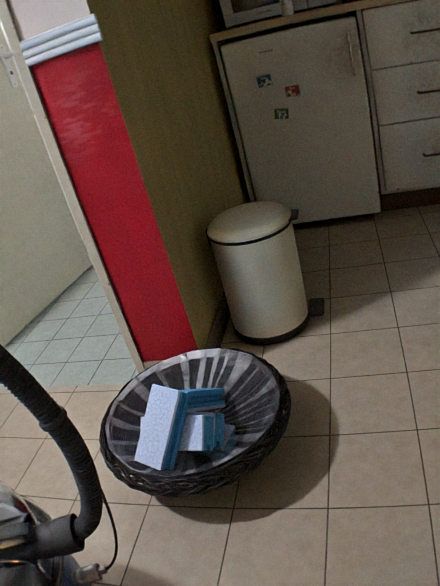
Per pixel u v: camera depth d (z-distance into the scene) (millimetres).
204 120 1629
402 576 750
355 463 991
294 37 1661
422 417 1044
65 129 1049
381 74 1685
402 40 1601
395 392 1135
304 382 1257
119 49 1020
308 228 2092
